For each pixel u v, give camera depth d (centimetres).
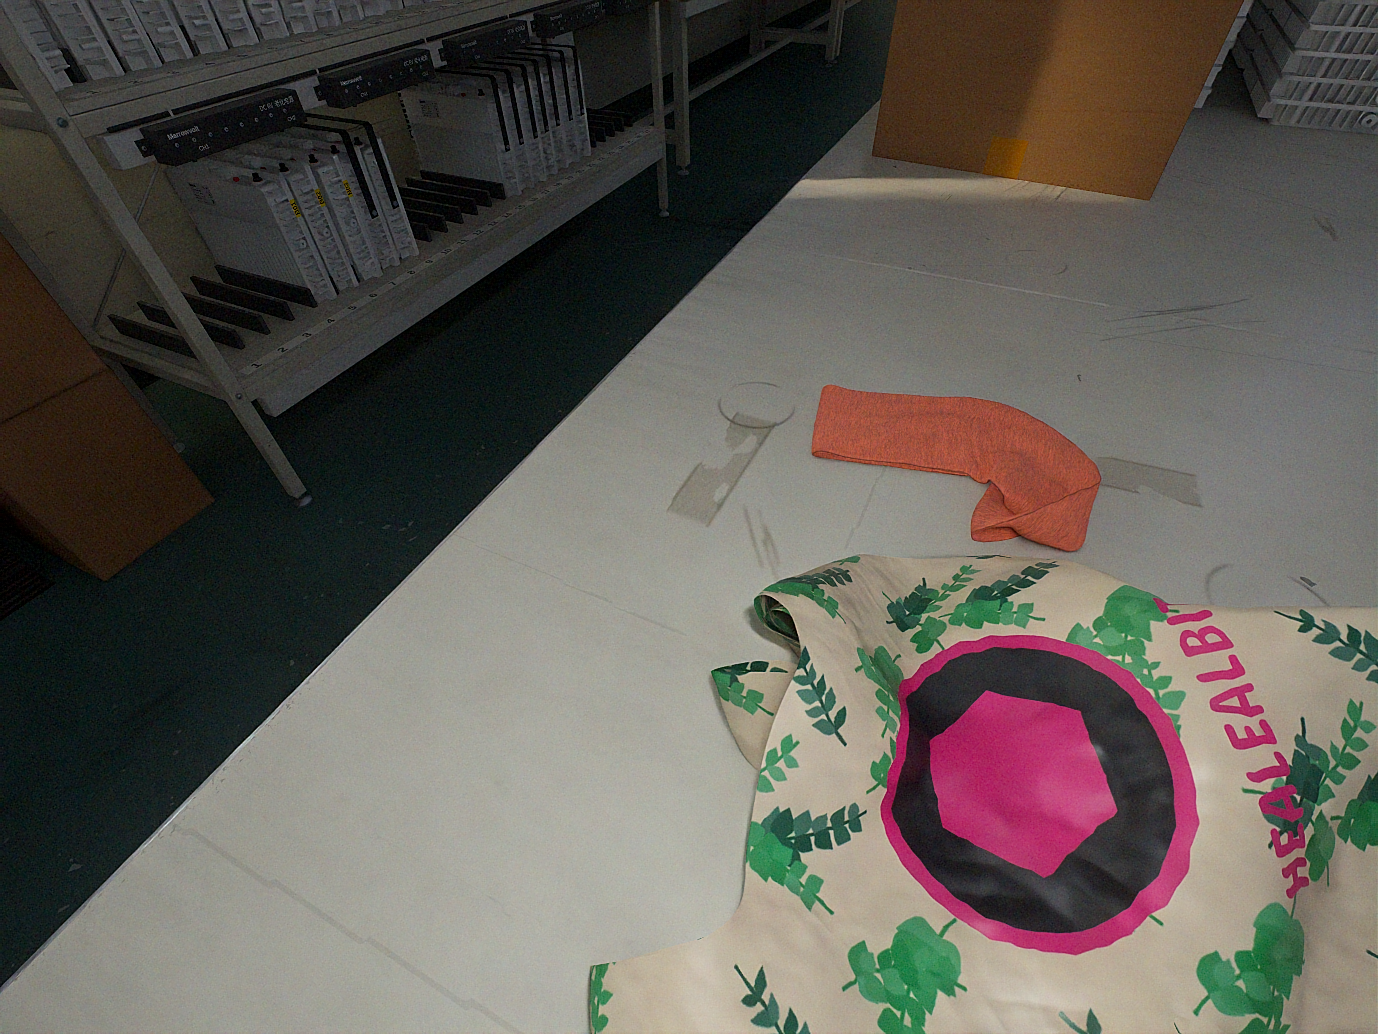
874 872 30.0
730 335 64.2
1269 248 75.0
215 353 123.3
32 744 111.7
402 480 157.1
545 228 198.1
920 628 39.0
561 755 34.7
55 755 110.2
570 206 205.9
